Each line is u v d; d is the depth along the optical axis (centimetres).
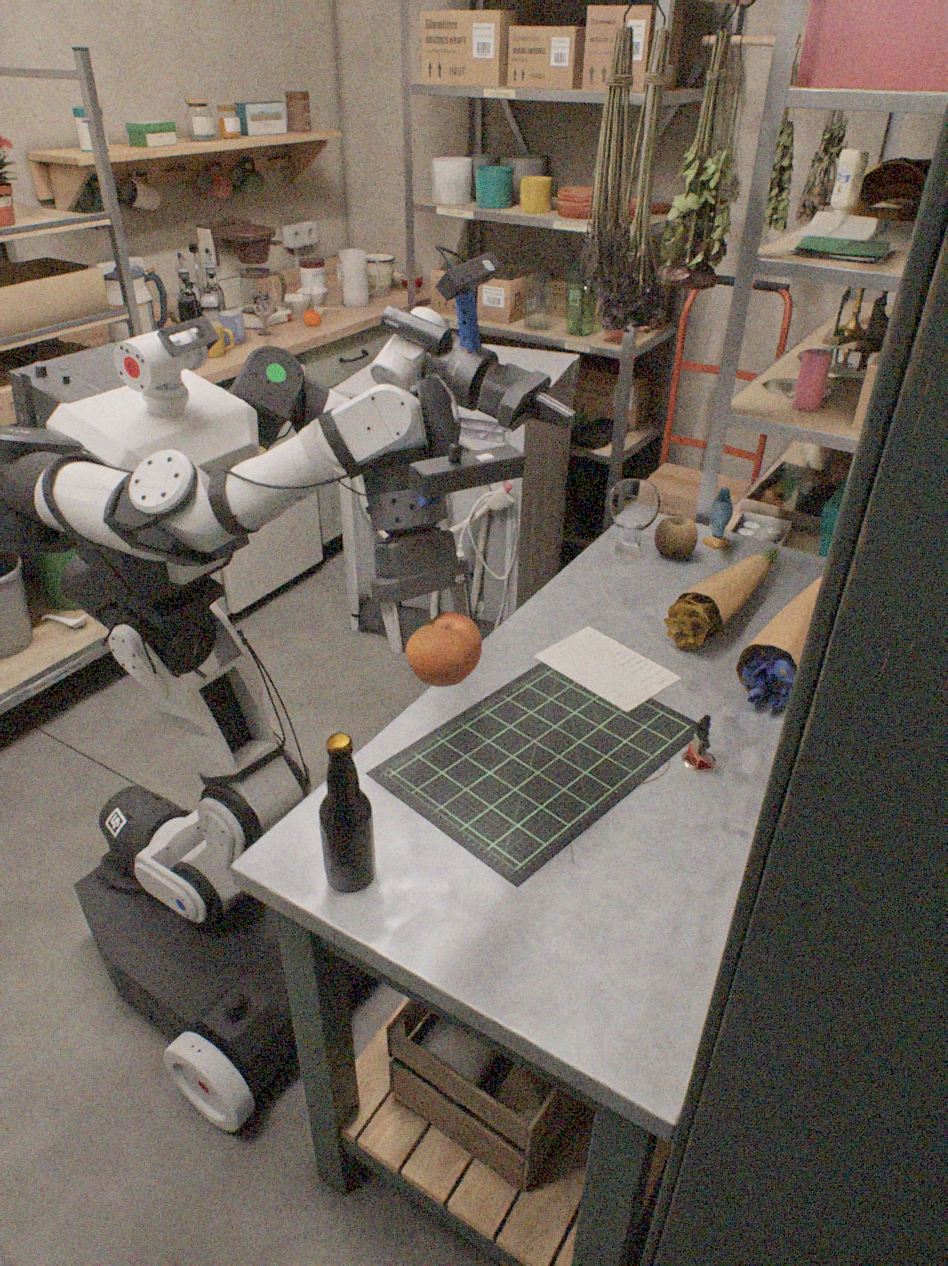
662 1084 92.7
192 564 105.9
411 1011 148.9
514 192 318.4
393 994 196.1
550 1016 99.0
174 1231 156.8
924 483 43.6
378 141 364.1
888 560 46.3
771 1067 69.7
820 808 55.8
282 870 115.9
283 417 138.3
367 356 335.9
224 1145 169.0
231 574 306.8
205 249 293.1
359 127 365.8
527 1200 141.4
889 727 50.7
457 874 115.7
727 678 152.2
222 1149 168.4
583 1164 146.0
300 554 335.3
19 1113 173.6
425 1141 148.7
